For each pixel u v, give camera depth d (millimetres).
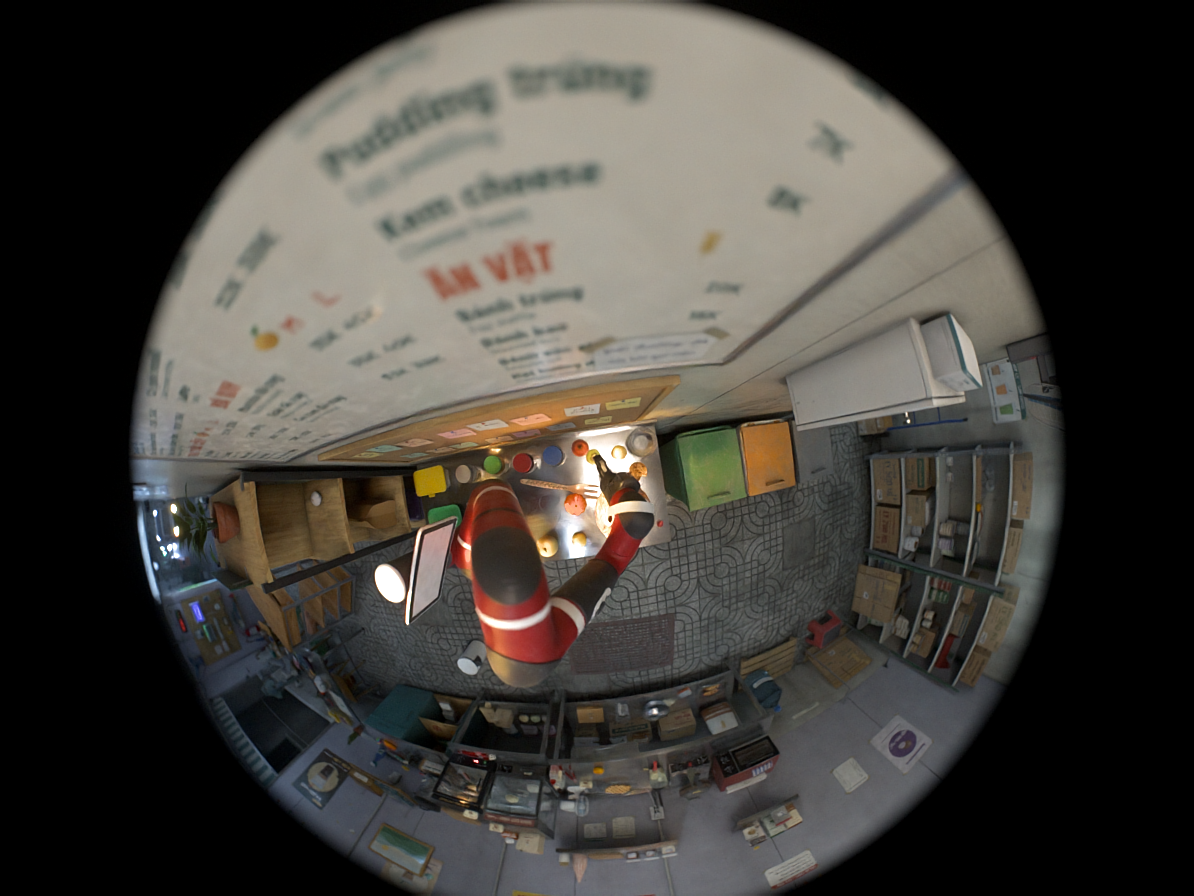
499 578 283
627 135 53
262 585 250
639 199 92
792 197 72
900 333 196
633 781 964
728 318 232
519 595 279
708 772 878
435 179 56
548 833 482
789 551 1828
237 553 265
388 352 179
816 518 1837
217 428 94
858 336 270
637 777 965
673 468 1440
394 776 695
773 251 124
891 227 52
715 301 199
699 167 68
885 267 104
